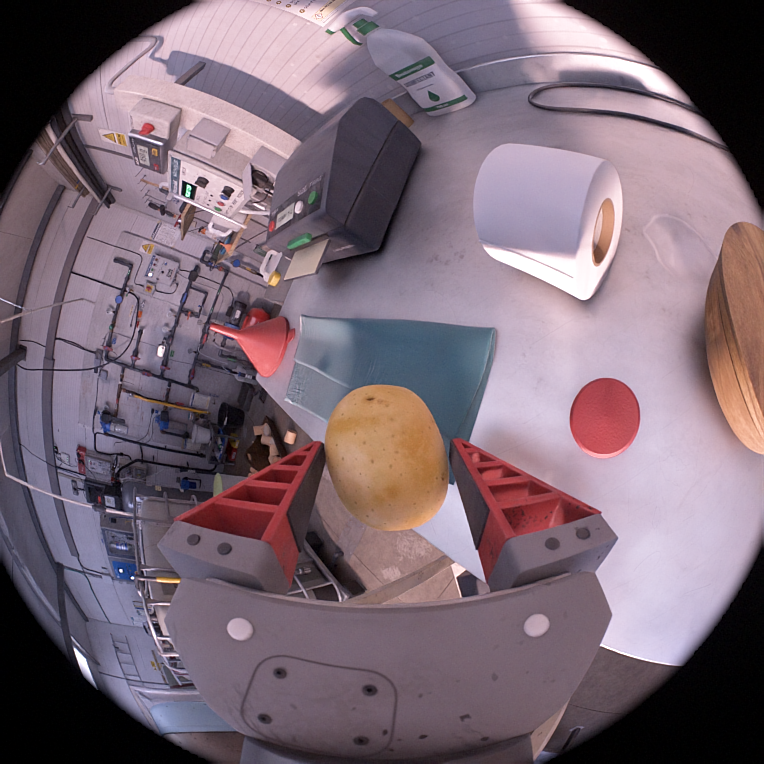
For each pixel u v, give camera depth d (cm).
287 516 7.7
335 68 29.8
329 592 112.9
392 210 31.4
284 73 31.1
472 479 9.4
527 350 18.0
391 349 26.9
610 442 11.1
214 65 22.9
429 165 30.6
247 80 32.1
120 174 79.6
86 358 159.9
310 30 17.2
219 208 61.5
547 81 16.9
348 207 27.1
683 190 7.4
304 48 22.9
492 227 14.0
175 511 113.1
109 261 152.4
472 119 26.9
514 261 15.1
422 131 34.5
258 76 31.2
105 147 44.6
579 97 13.9
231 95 37.4
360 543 132.5
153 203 127.8
